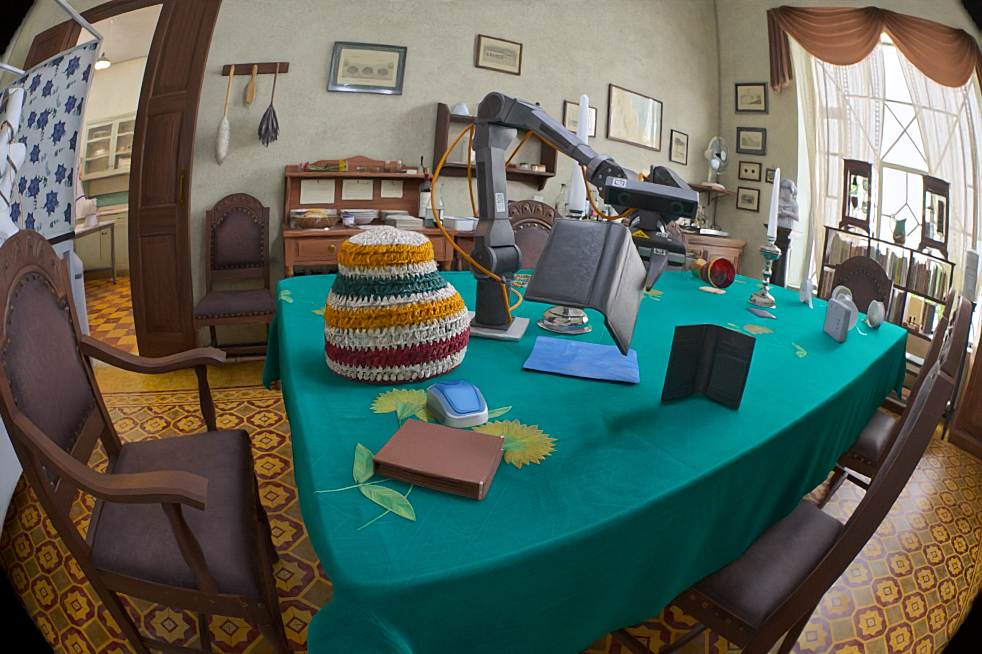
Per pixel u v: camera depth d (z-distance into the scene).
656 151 3.526
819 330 1.081
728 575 0.571
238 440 0.868
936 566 0.679
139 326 1.991
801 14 2.424
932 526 0.920
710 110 3.745
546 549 0.322
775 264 3.117
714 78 3.681
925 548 0.822
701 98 3.649
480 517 0.356
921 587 0.637
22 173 0.915
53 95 0.904
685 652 0.803
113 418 1.474
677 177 0.599
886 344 0.976
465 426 0.506
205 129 1.969
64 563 0.575
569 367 0.705
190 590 0.455
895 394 2.077
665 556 0.429
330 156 2.392
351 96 2.339
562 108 3.009
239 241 2.170
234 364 2.337
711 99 3.720
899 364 1.185
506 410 0.557
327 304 0.603
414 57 2.435
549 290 0.428
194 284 2.179
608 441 0.494
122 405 1.606
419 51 2.436
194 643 0.628
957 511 0.900
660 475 0.424
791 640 0.662
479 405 0.524
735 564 0.588
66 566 0.571
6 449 0.611
